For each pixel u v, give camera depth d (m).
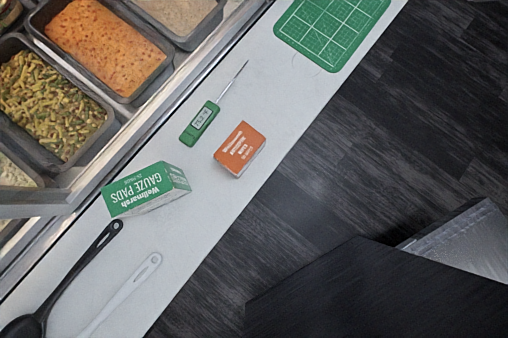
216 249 1.082
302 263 1.080
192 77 0.451
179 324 1.028
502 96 1.237
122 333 0.390
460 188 1.152
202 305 1.042
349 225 1.112
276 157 0.444
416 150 1.179
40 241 0.411
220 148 0.384
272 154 0.445
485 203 0.820
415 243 0.793
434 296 0.511
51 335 0.388
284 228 1.104
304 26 0.488
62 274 0.403
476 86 1.244
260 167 0.441
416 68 1.254
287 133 0.453
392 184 1.148
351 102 1.214
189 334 1.022
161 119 0.452
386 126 1.197
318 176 1.148
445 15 1.311
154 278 0.405
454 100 1.228
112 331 0.390
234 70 0.472
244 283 1.061
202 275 1.063
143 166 0.437
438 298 0.501
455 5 1.323
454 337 0.404
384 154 1.172
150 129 0.448
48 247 0.410
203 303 1.044
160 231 0.418
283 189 1.134
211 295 1.050
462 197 1.145
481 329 0.393
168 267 0.409
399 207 1.131
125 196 0.329
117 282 0.403
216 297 1.049
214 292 1.052
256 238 1.094
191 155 0.442
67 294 0.398
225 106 0.459
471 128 1.204
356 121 1.198
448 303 0.475
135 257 0.410
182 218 0.423
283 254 1.085
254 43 0.483
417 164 1.168
